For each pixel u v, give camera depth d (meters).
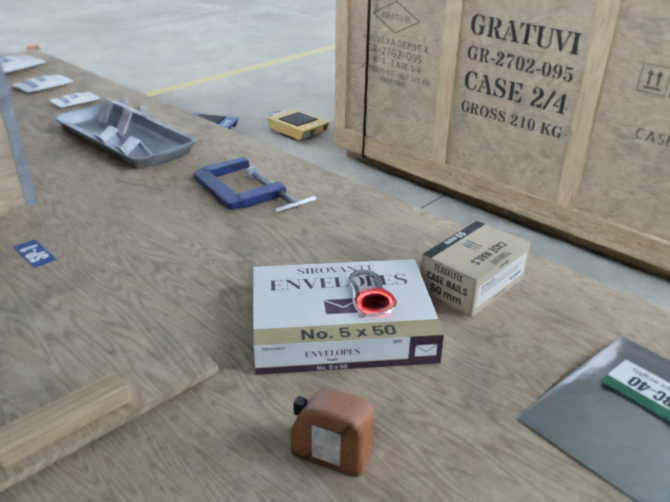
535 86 2.389
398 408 0.657
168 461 0.598
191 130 1.289
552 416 0.648
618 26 2.116
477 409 0.658
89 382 0.654
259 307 0.731
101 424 0.607
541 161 2.485
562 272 0.872
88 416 0.602
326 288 0.764
